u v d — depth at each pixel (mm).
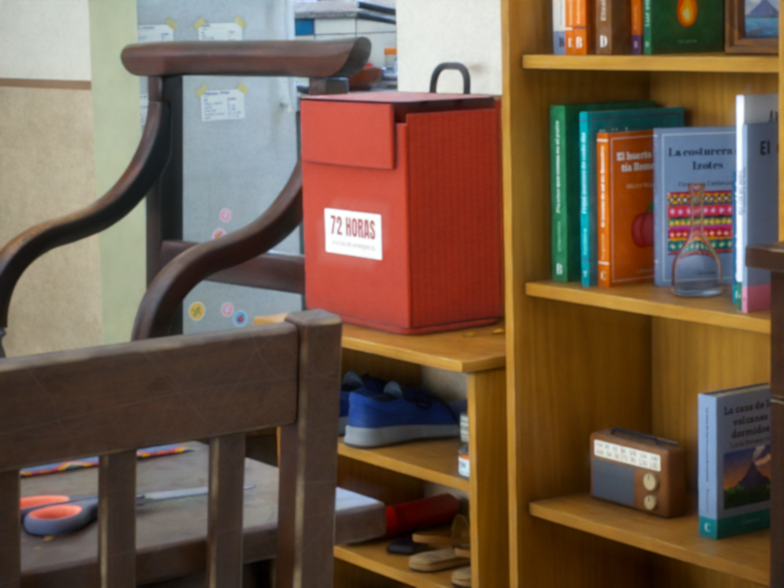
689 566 3047
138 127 4626
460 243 3204
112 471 1331
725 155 2822
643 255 2873
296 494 1416
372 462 3254
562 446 2988
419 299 3169
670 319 3028
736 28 2617
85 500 1548
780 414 2327
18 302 4994
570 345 2977
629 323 3038
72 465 1714
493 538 3019
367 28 6239
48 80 4729
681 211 2825
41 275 4867
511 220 2892
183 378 1343
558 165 2890
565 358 2974
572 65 2780
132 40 4595
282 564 1440
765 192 2577
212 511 1388
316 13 6109
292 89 5259
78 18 4570
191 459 1740
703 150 2817
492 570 3024
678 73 2961
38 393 1281
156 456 1755
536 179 2910
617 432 2956
